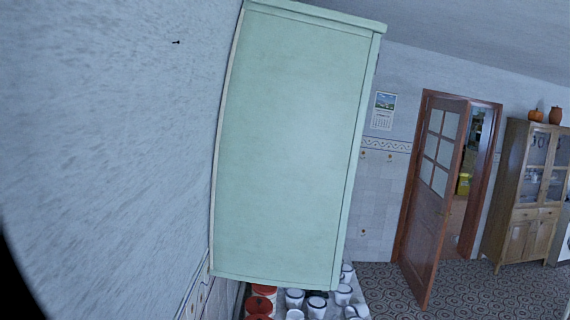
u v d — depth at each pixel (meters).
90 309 0.119
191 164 0.444
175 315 0.317
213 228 0.564
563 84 3.999
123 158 0.219
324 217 0.655
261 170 0.613
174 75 0.336
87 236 0.144
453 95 3.533
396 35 2.967
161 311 0.270
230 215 0.581
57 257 0.099
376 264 3.119
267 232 0.607
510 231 3.257
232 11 0.563
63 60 0.124
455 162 2.500
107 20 0.172
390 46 3.322
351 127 0.685
